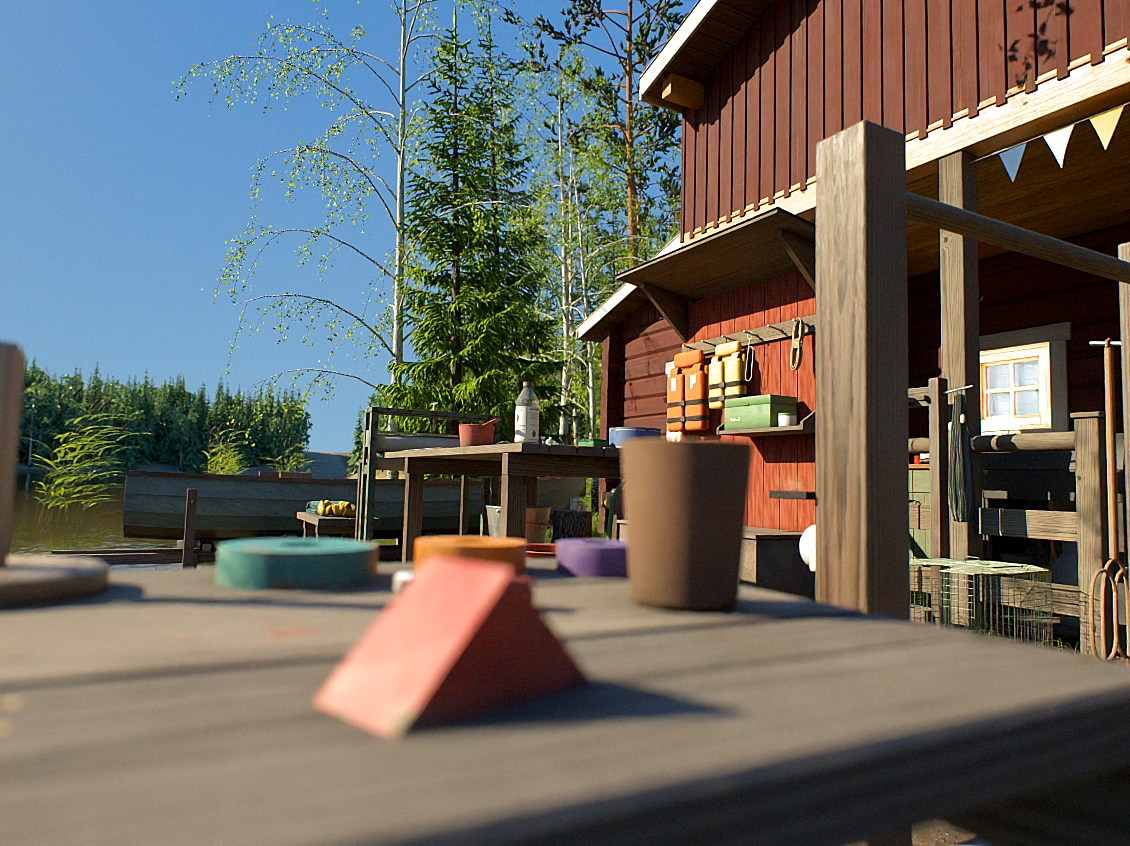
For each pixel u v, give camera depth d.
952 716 0.229
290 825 0.146
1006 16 3.436
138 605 0.375
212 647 0.291
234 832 0.142
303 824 0.146
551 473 2.497
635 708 0.228
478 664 0.219
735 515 0.405
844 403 1.052
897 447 1.046
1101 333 4.995
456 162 10.659
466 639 0.216
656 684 0.256
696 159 5.425
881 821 0.203
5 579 0.358
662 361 8.159
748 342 4.557
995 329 5.635
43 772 0.168
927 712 0.232
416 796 0.161
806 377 4.158
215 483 5.399
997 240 1.256
